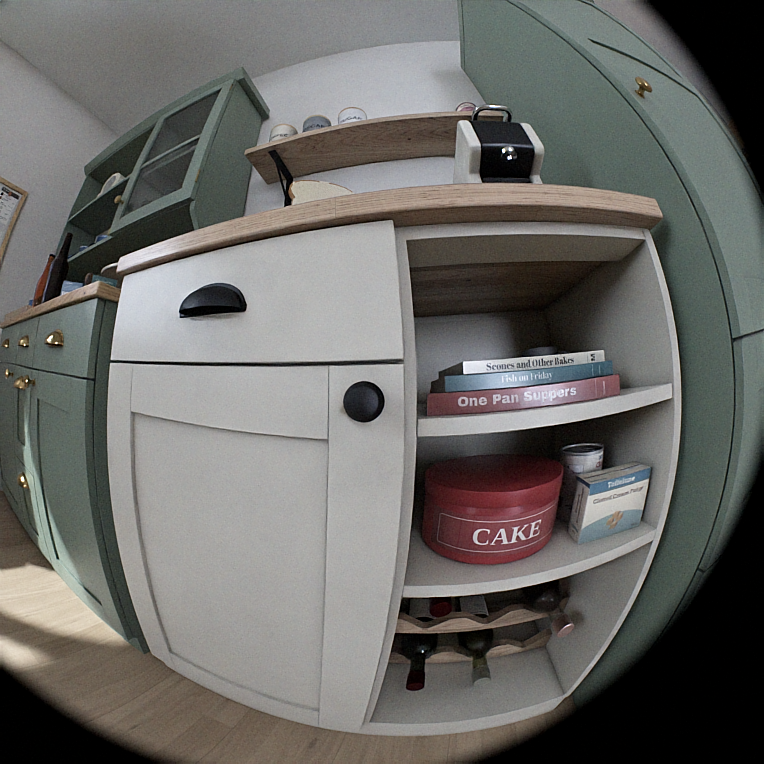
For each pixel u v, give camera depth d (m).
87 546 0.322
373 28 0.903
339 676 0.167
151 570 0.288
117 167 1.188
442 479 0.310
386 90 0.901
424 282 0.455
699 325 0.124
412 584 0.208
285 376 0.282
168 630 0.253
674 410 0.137
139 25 0.704
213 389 0.306
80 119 1.116
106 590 0.289
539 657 0.150
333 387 0.264
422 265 0.353
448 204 0.255
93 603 0.295
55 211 1.120
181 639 0.242
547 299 0.493
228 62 1.105
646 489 0.145
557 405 0.224
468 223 0.275
